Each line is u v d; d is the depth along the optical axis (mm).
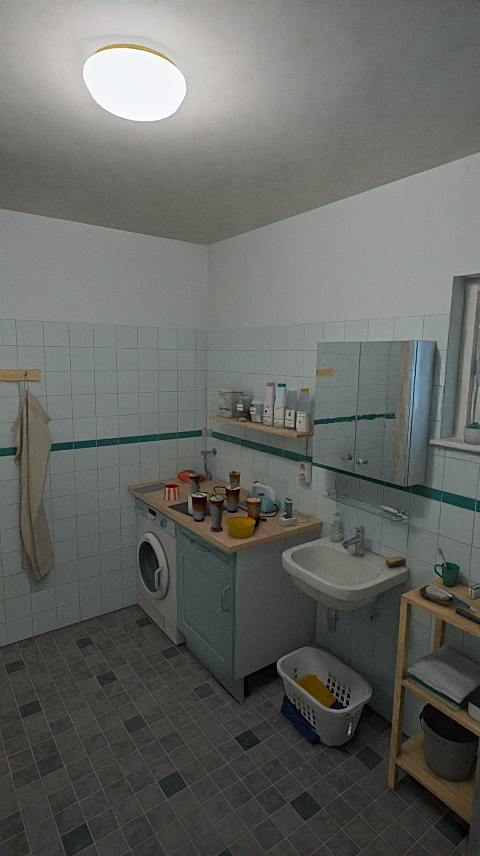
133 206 2499
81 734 2229
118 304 3036
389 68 1273
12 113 1548
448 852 1723
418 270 2022
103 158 1892
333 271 2414
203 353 3459
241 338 3108
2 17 1104
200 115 1540
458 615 1712
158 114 1355
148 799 1909
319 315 2518
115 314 3033
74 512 3043
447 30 1122
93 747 2156
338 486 2497
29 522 2778
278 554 2459
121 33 1152
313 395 2599
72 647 2887
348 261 2329
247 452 3151
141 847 1723
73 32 1152
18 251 2655
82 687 2543
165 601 2977
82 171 2030
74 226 2814
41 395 2828
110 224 2854
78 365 2935
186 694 2503
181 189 2230
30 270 2704
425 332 2015
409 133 1638
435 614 1736
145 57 1191
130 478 3245
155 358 3237
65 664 2729
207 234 3050
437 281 1955
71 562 3075
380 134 1649
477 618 1662
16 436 2700
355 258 2293
